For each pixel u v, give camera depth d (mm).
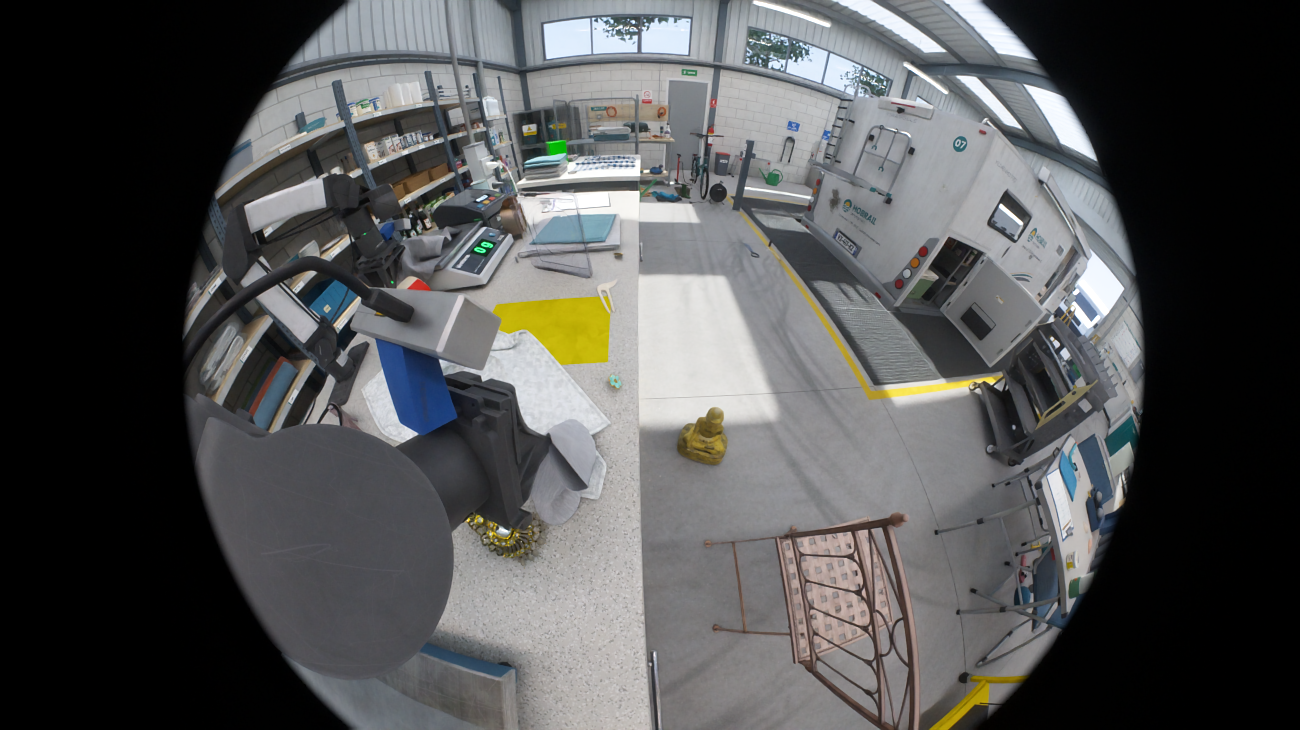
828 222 3109
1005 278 1430
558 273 647
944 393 1521
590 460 287
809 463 1211
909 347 1842
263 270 154
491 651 177
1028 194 949
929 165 1461
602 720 142
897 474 1147
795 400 1462
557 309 549
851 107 2036
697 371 1577
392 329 78
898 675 487
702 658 683
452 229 588
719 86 4071
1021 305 1301
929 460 1184
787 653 671
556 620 215
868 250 2488
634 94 4177
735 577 888
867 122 1985
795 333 1849
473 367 90
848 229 2754
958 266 1861
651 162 5422
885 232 2199
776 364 1640
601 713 148
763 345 1749
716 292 2135
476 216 713
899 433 1313
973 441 1239
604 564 261
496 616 206
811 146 5016
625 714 150
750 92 4140
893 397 1491
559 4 2429
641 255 945
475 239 645
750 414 1394
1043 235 1194
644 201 3708
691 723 500
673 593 849
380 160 1115
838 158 2635
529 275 641
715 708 541
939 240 1588
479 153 868
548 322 521
